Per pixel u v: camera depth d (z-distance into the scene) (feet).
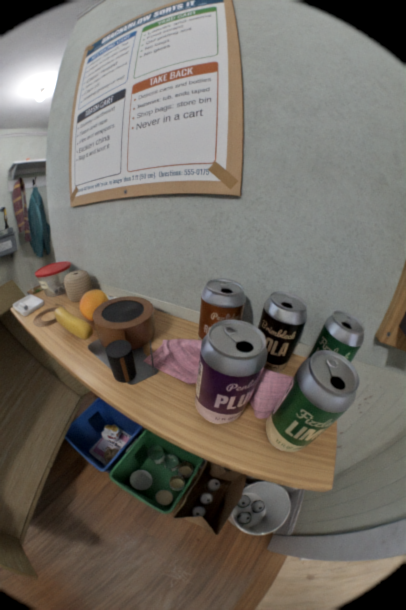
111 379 0.874
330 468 0.442
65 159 1.189
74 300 1.509
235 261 1.004
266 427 0.617
